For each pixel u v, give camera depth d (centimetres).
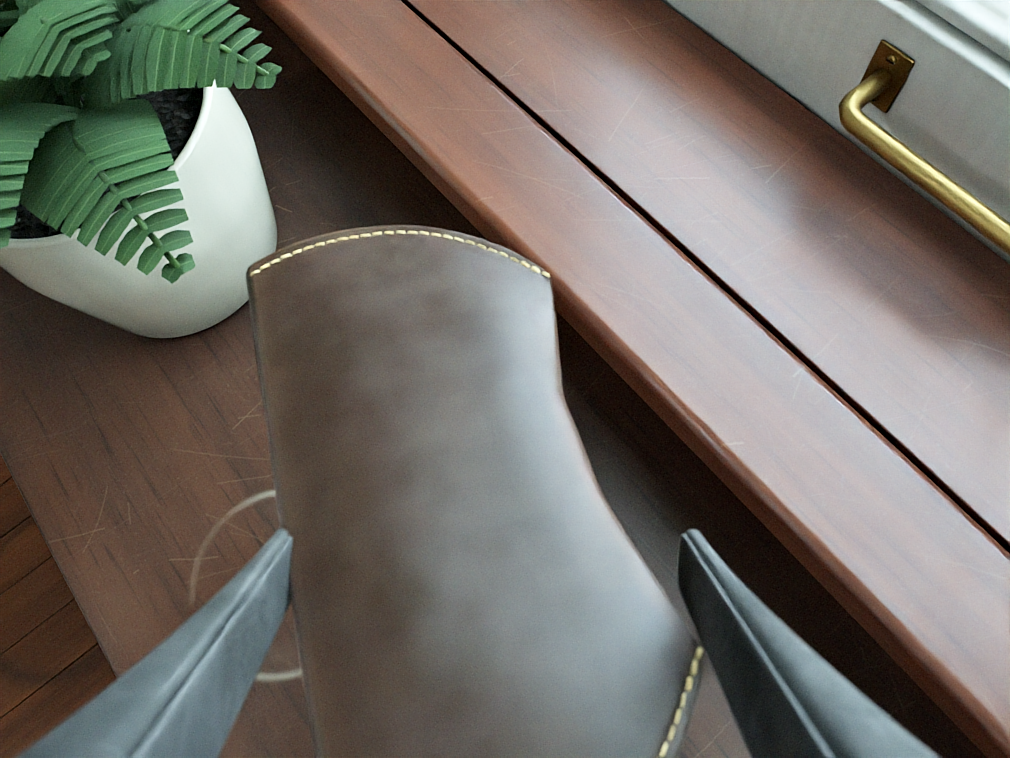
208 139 34.3
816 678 11.3
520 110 38.5
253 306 20.7
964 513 28.9
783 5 34.2
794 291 33.0
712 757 33.1
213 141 34.8
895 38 30.5
